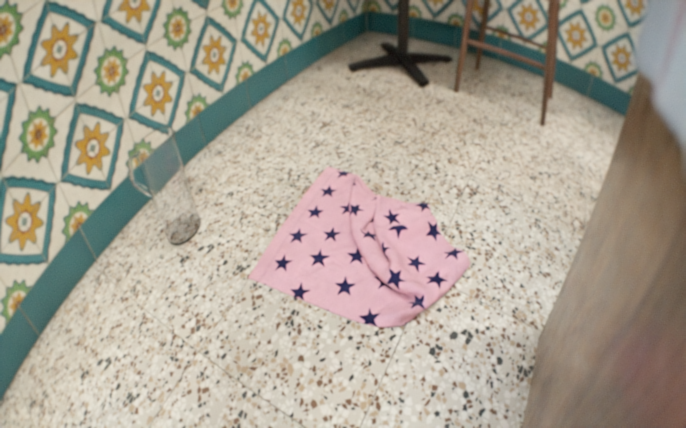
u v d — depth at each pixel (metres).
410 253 0.846
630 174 0.322
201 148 1.175
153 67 0.855
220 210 0.973
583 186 1.027
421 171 1.035
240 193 1.010
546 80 1.121
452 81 1.448
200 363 0.706
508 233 0.888
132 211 0.983
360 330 0.737
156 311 0.785
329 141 1.145
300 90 1.413
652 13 0.123
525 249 0.857
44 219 0.686
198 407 0.654
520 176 1.034
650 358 0.206
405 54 1.496
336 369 0.692
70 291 0.837
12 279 0.628
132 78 0.803
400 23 1.392
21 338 0.694
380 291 0.786
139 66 0.808
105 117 0.770
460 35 1.678
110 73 0.727
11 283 0.628
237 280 0.822
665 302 0.198
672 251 0.198
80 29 0.574
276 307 0.775
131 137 0.883
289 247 0.870
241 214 0.955
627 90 1.334
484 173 1.035
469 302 0.769
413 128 1.185
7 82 0.434
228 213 0.962
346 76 1.480
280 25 1.287
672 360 0.173
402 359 0.700
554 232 0.896
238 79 1.209
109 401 0.659
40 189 0.646
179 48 0.913
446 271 0.789
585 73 1.428
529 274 0.812
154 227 0.960
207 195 1.020
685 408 0.146
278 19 1.261
